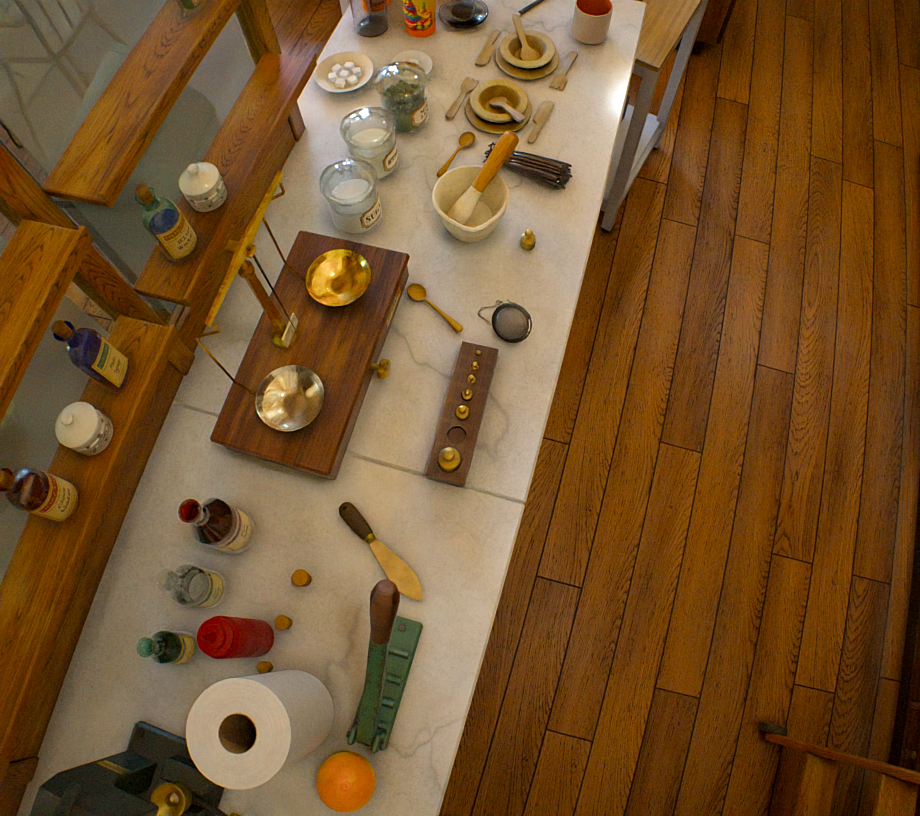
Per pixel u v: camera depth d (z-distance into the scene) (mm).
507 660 1781
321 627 941
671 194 2285
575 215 1169
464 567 968
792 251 2204
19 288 612
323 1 2665
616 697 1741
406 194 1190
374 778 828
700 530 1890
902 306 2130
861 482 1926
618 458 1967
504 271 1132
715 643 1782
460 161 1213
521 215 1170
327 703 874
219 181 890
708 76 2486
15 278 616
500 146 1065
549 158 1186
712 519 1900
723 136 2378
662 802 1643
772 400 2021
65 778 681
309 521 993
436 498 1003
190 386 1070
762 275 2172
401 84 1208
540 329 1094
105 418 788
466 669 919
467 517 993
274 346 1012
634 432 1993
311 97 1278
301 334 1018
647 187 2296
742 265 2185
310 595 956
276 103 979
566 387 2045
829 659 1755
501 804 1653
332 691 910
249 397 985
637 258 2196
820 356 2069
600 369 2063
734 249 2207
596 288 2159
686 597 1827
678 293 2150
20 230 636
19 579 740
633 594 1834
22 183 623
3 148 585
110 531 963
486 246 1149
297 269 1057
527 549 1882
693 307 2133
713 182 2304
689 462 1959
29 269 619
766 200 2277
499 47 1301
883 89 2479
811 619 1795
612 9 1249
